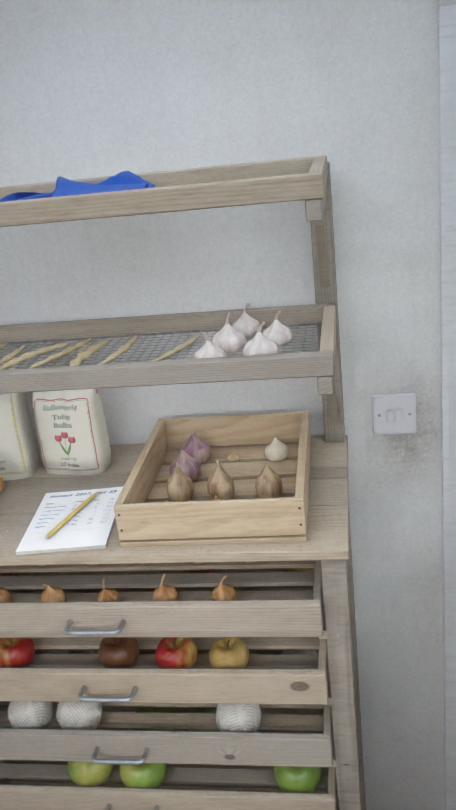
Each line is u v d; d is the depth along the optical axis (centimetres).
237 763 138.0
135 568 148.7
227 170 138.0
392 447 163.0
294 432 155.9
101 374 123.9
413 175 143.0
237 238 151.2
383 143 141.6
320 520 129.9
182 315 149.0
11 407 151.8
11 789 148.0
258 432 156.7
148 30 139.7
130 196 113.0
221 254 152.8
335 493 137.9
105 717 150.7
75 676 135.5
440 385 156.8
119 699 131.9
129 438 170.1
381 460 164.4
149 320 150.0
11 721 146.8
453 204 142.5
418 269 149.0
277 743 135.2
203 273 154.6
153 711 160.8
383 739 191.4
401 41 135.2
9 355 141.2
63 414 151.7
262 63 139.3
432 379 156.6
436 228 145.8
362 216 146.8
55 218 115.6
